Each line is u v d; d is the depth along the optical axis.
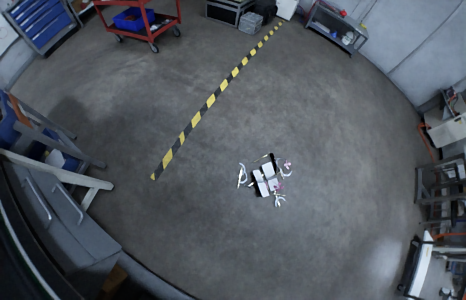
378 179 1.035
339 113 1.184
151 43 1.117
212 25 1.412
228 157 0.994
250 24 1.280
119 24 1.070
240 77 1.190
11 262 0.083
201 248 0.836
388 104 1.361
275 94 1.166
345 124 1.156
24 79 1.138
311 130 1.099
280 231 0.886
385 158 1.107
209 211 0.898
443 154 1.200
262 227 0.888
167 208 0.885
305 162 1.022
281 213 0.917
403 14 0.692
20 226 0.124
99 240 0.335
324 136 1.096
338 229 0.901
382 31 1.118
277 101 1.147
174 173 0.945
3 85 0.966
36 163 0.347
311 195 0.959
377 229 0.908
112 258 0.345
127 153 0.959
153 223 0.855
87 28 1.412
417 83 1.201
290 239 0.874
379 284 0.763
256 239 0.867
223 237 0.861
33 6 0.595
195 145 1.002
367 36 1.126
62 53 1.256
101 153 0.945
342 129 1.136
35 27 0.804
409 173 1.097
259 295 0.767
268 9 1.279
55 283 0.108
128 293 0.565
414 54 0.953
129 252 0.793
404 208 0.974
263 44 1.360
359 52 1.645
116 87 1.103
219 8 1.273
